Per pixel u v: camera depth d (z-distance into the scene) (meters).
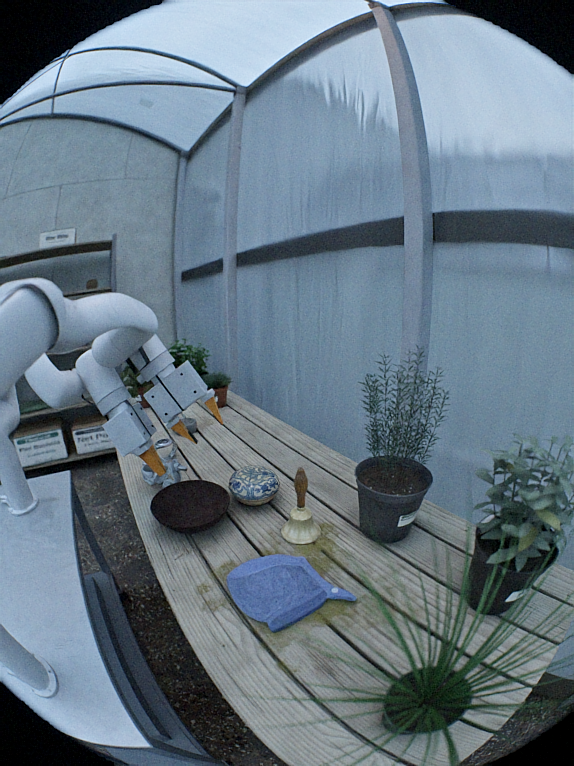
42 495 0.732
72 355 2.222
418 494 0.536
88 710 0.176
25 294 0.230
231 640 0.370
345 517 0.683
